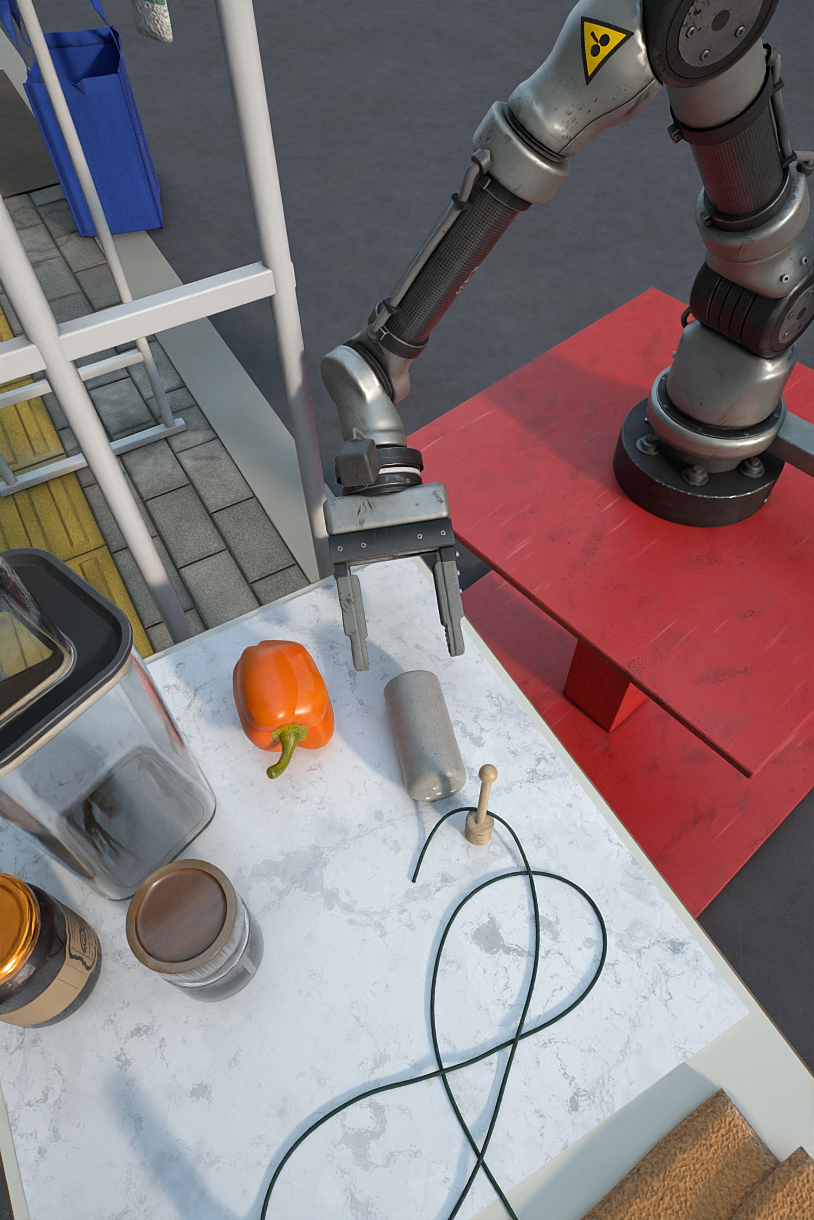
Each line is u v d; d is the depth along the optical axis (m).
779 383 0.705
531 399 0.930
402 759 0.574
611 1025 0.497
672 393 0.755
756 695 0.687
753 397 0.708
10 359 0.507
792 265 0.605
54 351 0.516
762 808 1.142
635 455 0.805
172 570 1.455
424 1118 0.470
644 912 0.538
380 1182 0.453
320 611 0.696
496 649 1.316
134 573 1.452
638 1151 0.460
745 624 0.732
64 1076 0.488
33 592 0.425
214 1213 0.446
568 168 0.475
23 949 0.422
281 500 1.551
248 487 1.579
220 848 0.571
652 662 0.710
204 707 0.641
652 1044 0.491
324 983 0.516
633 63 0.415
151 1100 0.479
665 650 0.717
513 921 0.536
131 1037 0.500
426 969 0.519
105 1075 0.488
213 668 0.663
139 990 0.516
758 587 0.757
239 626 0.688
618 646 0.721
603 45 0.413
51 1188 0.455
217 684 0.653
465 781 0.572
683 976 0.513
